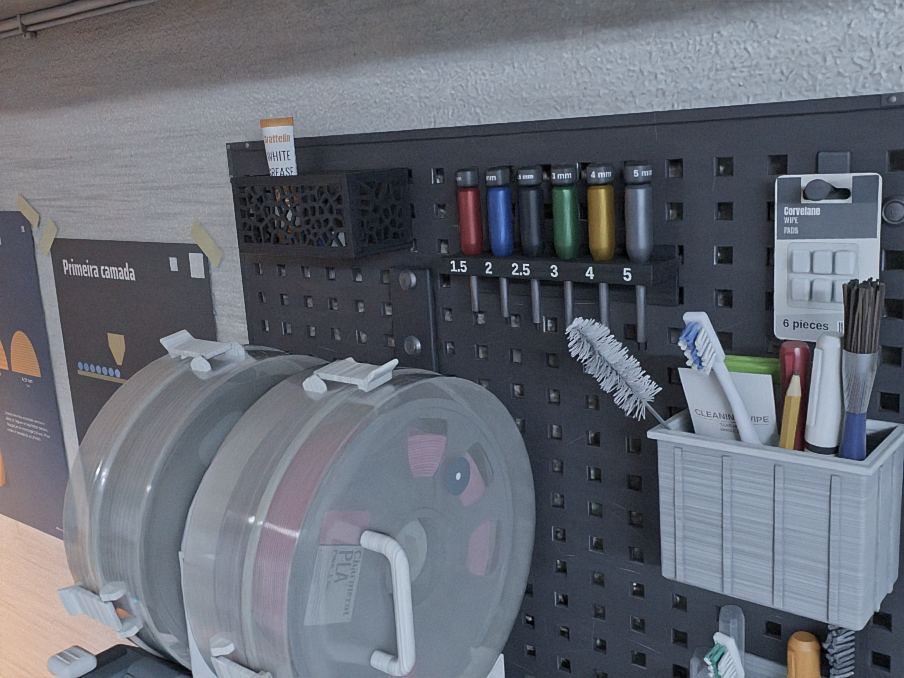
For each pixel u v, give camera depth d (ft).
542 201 1.892
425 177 2.159
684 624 1.951
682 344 1.404
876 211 1.510
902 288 1.548
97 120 3.117
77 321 3.452
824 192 1.503
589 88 1.923
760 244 1.685
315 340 2.523
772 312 1.696
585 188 1.893
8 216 3.634
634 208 1.732
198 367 2.003
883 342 1.584
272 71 2.525
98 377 3.431
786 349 1.495
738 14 1.701
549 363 2.127
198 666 1.889
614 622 2.066
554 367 2.043
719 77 1.746
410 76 2.221
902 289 1.549
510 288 2.053
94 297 3.342
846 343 1.409
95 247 3.272
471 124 2.134
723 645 1.622
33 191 3.487
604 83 1.899
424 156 2.149
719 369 1.461
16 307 3.741
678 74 1.796
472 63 2.099
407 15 2.190
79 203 3.297
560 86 1.966
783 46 1.662
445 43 2.136
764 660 1.837
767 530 1.547
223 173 2.748
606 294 1.834
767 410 1.523
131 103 2.974
